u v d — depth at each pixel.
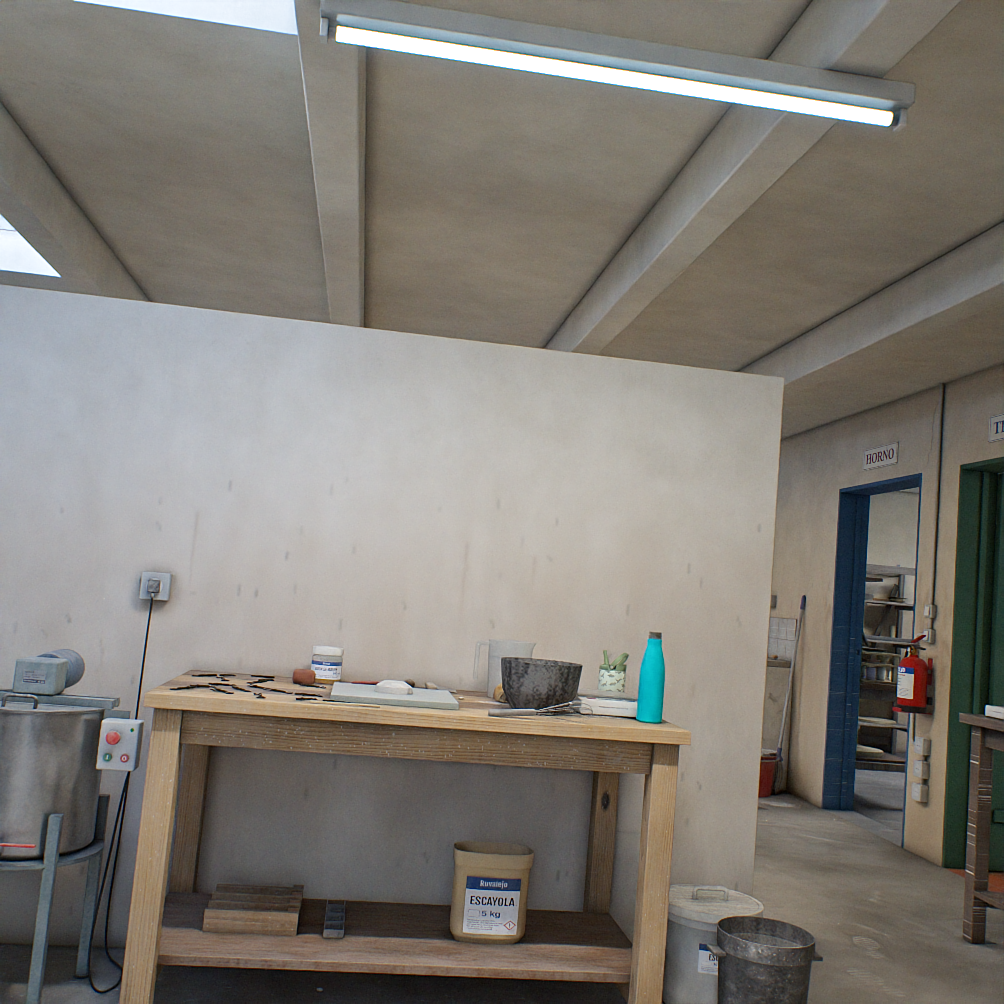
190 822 3.147
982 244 3.495
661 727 2.789
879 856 5.356
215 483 3.310
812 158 3.060
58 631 3.210
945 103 2.676
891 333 4.066
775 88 2.171
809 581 7.124
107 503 3.260
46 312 3.282
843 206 3.390
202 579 3.281
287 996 2.906
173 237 4.312
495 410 3.453
